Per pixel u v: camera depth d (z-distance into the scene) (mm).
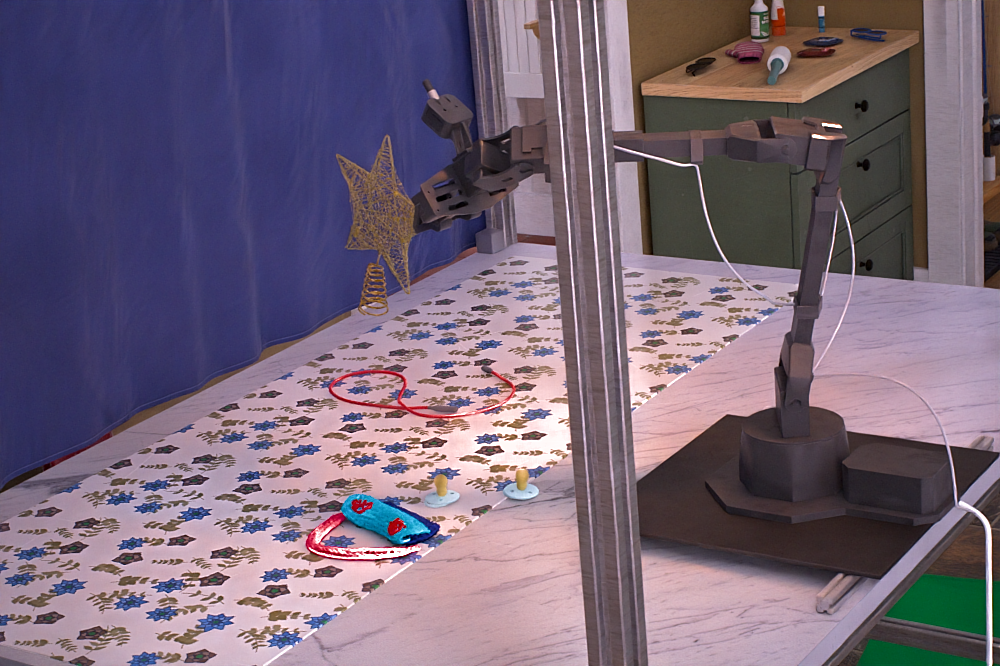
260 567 2433
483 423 2830
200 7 2996
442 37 3530
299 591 2361
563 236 1676
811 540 2322
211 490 2678
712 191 4872
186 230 3015
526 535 2465
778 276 3373
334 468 2716
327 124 3289
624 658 1779
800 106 4711
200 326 3071
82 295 2846
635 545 1772
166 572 2442
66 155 2793
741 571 2321
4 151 2708
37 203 2760
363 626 2267
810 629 2172
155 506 2642
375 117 3372
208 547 2502
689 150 2327
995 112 6897
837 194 2345
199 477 2725
